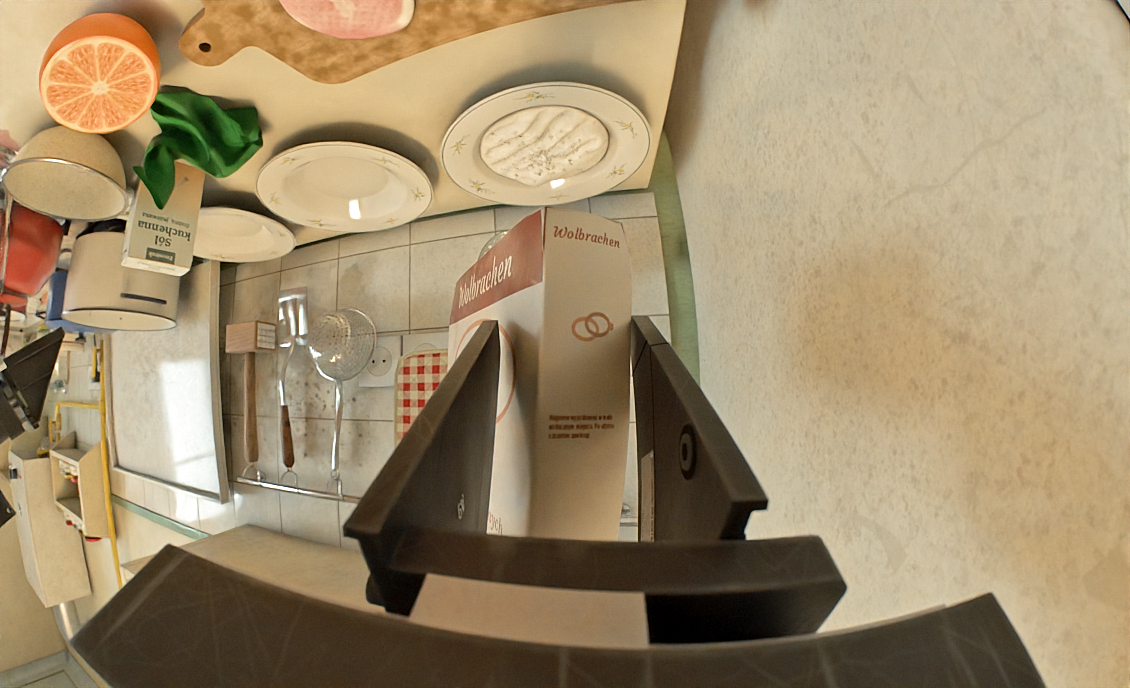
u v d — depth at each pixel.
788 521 0.195
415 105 0.341
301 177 0.445
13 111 0.205
